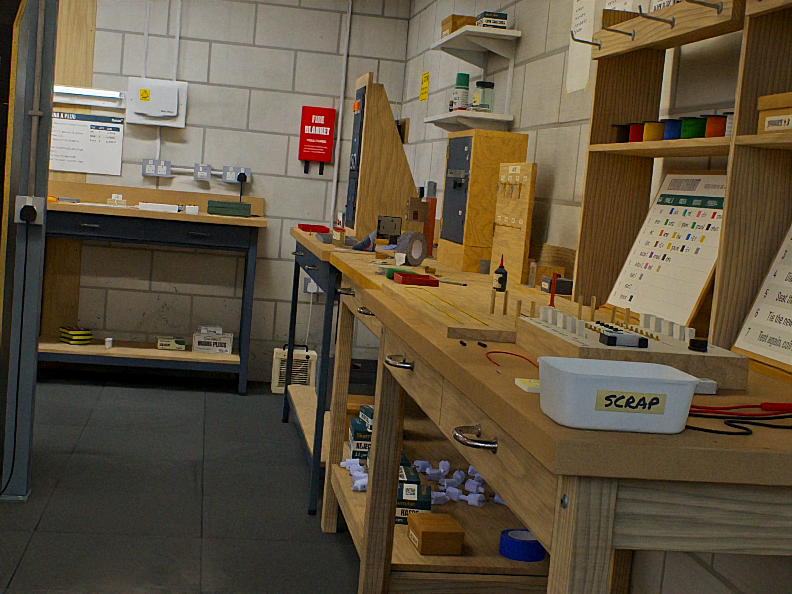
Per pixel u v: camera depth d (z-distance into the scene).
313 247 4.262
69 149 6.270
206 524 3.844
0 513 3.767
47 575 3.250
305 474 4.602
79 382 6.069
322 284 4.152
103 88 6.270
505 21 4.054
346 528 3.937
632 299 2.425
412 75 6.242
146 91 6.202
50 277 6.330
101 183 6.320
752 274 1.958
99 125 6.281
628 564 2.700
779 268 1.901
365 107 4.696
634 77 2.671
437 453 4.359
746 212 1.945
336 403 3.830
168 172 6.328
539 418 1.278
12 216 4.022
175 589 3.230
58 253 6.323
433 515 3.115
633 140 2.506
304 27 6.398
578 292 2.703
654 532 1.264
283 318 6.547
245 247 6.015
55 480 4.205
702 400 1.499
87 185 6.291
